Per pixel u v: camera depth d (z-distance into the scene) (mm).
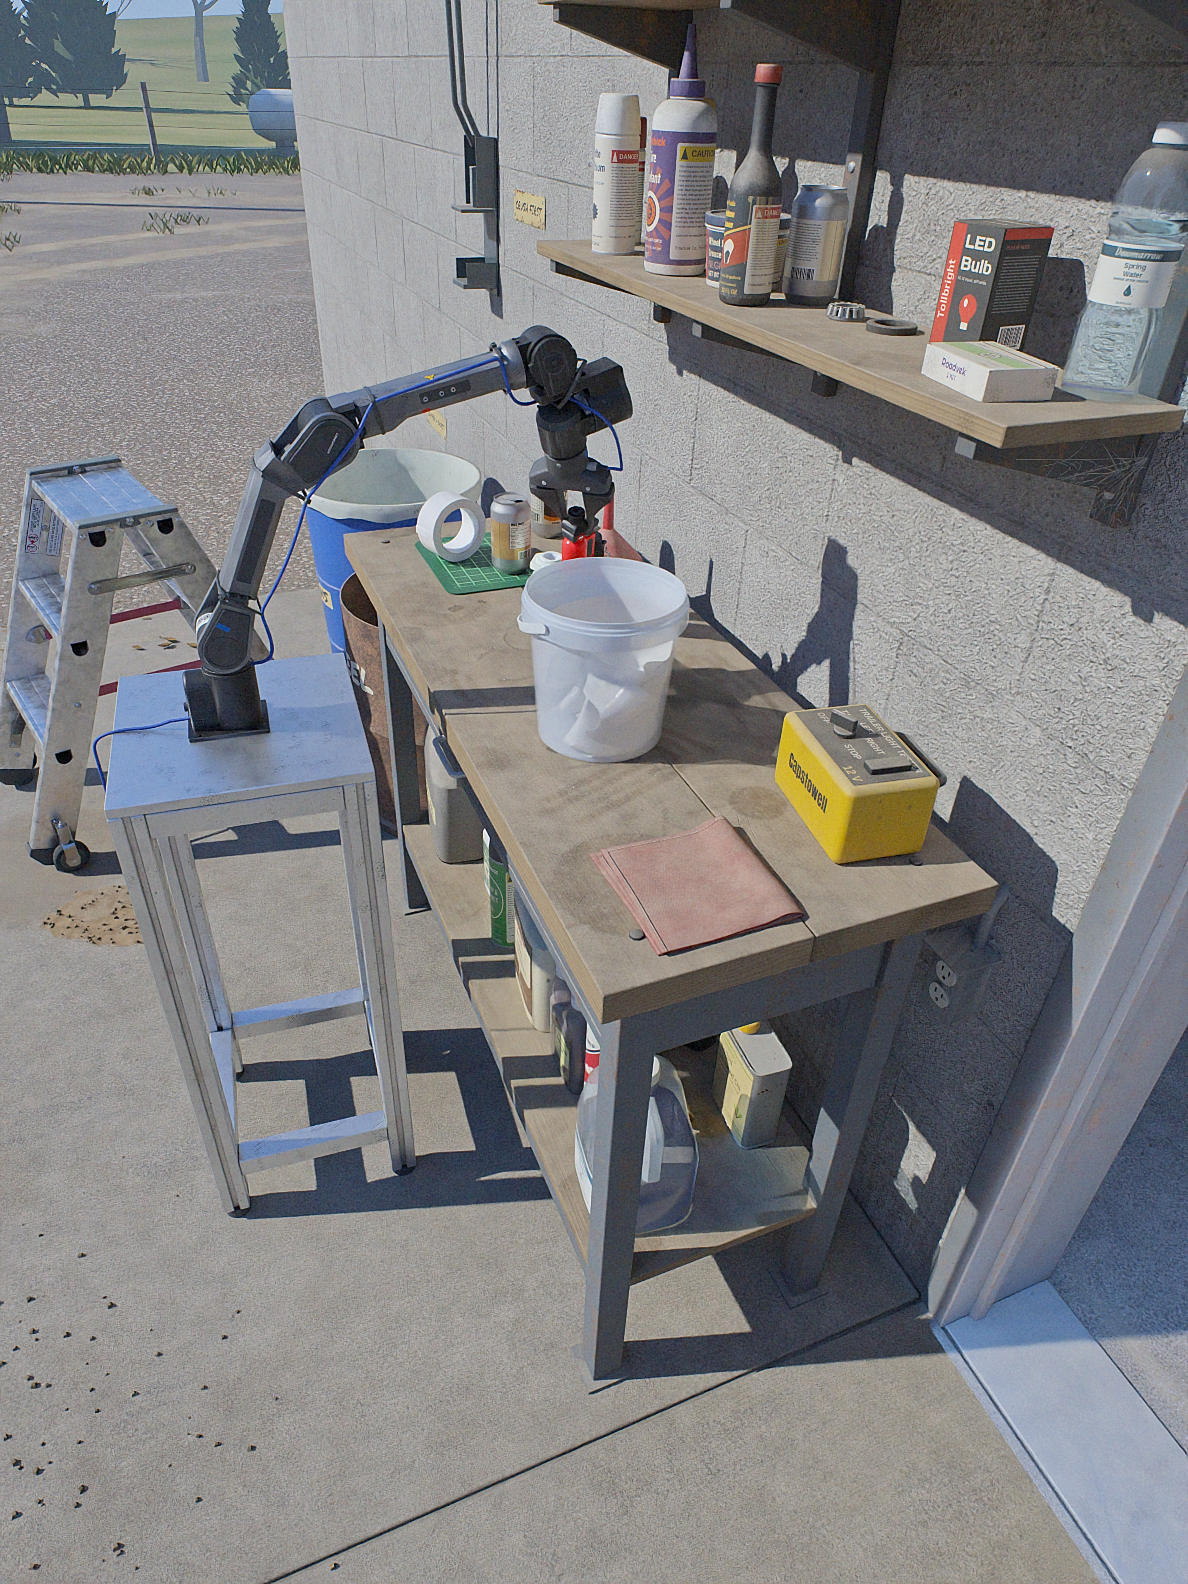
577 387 1221
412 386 1144
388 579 1665
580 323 2072
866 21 1110
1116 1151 1415
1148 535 956
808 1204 1434
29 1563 1259
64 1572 1253
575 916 1011
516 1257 1606
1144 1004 1188
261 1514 1310
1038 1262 1545
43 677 2478
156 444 4993
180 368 6250
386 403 1153
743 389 1554
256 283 8780
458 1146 1769
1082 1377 1480
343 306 4315
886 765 1058
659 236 1348
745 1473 1367
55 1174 1698
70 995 2024
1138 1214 1706
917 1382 1471
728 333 1158
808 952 1010
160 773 1227
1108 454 918
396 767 2040
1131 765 1025
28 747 2564
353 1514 1313
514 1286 1568
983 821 1243
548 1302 1549
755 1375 1472
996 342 983
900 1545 1306
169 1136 1766
